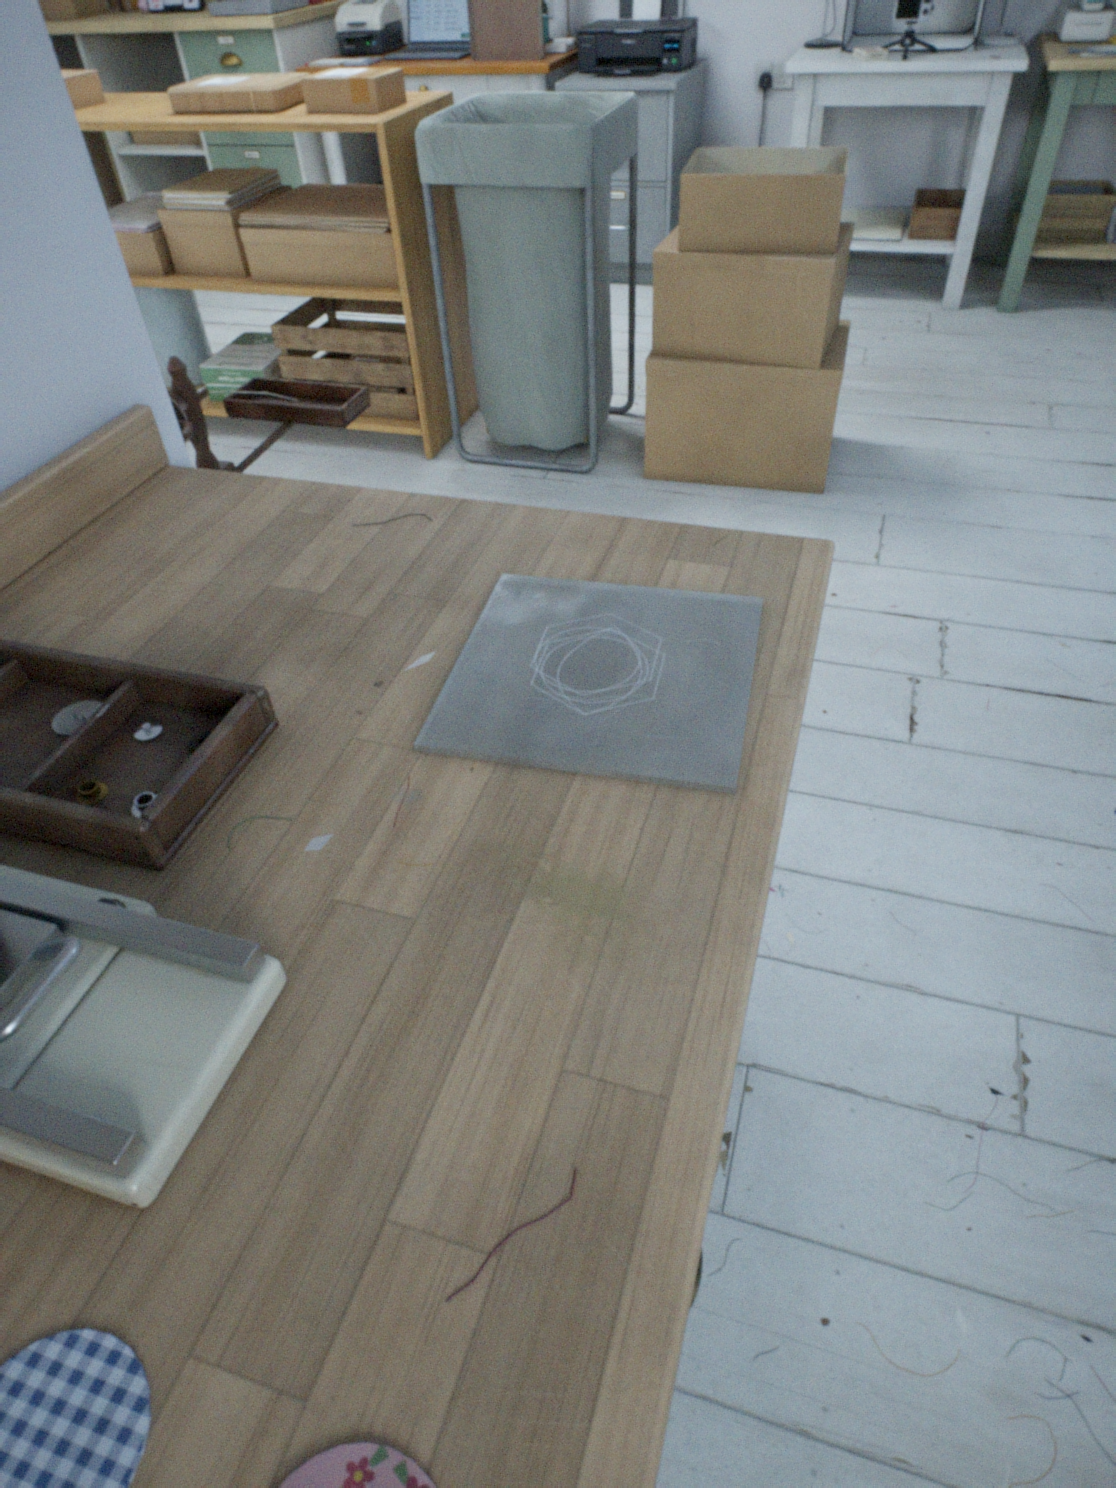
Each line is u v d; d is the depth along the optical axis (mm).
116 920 387
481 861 440
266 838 458
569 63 3607
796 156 2222
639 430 2765
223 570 645
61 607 620
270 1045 375
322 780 486
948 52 3037
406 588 617
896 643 1950
